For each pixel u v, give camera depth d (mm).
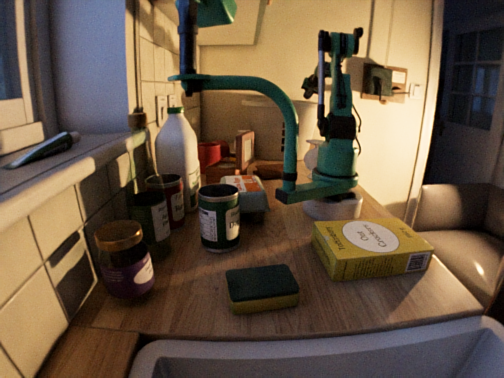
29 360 227
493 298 992
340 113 578
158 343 319
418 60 1340
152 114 670
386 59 1341
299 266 469
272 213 667
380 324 340
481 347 330
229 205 475
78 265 350
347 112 576
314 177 638
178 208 561
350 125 572
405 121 1480
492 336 313
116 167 480
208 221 481
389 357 324
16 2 360
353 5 1225
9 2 356
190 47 389
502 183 1684
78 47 480
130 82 534
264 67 1351
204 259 483
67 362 262
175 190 542
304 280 433
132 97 553
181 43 386
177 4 398
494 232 1417
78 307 340
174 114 601
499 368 287
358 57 1337
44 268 278
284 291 362
